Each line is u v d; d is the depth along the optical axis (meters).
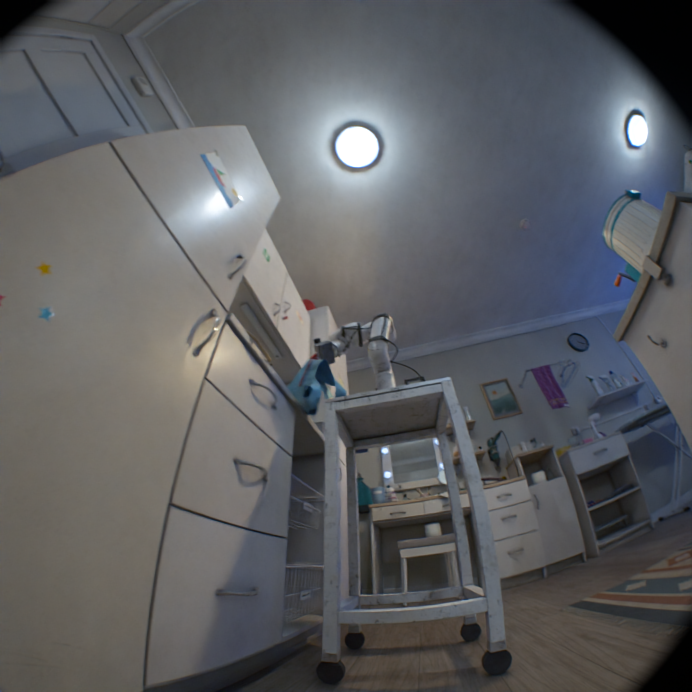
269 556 0.589
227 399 0.609
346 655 0.577
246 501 0.571
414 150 1.477
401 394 0.845
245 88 1.165
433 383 0.826
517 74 0.823
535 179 1.427
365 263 2.285
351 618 0.489
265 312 1.280
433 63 0.940
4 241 0.174
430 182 1.655
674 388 0.378
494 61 0.806
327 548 0.623
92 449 0.274
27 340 0.211
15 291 0.195
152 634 0.241
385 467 2.397
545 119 1.016
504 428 2.163
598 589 0.485
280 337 1.411
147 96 0.960
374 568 1.566
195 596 0.345
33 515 0.175
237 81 1.119
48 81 0.375
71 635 0.146
